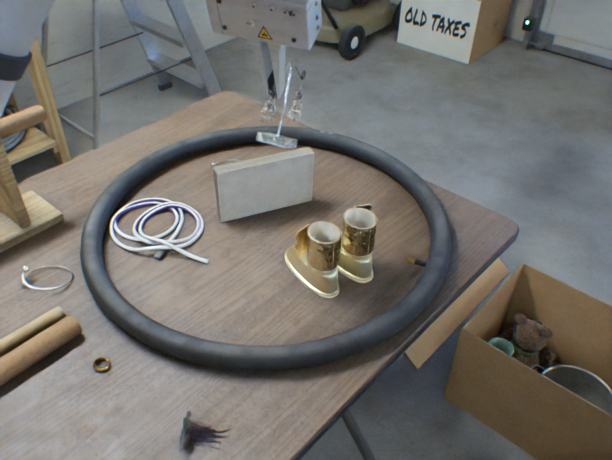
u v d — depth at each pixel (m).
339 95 3.009
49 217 1.073
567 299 1.650
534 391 1.448
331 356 0.837
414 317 0.897
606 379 1.691
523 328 1.653
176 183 1.179
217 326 0.906
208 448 0.758
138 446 0.761
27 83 2.726
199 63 2.597
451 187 2.432
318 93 3.025
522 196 2.387
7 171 0.982
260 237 1.059
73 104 2.924
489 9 3.167
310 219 1.097
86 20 2.802
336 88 3.064
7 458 0.751
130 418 0.790
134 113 2.866
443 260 0.968
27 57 0.434
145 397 0.814
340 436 1.602
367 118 2.842
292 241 1.051
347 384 0.829
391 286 0.969
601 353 1.661
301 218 1.099
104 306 0.902
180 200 1.138
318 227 0.929
